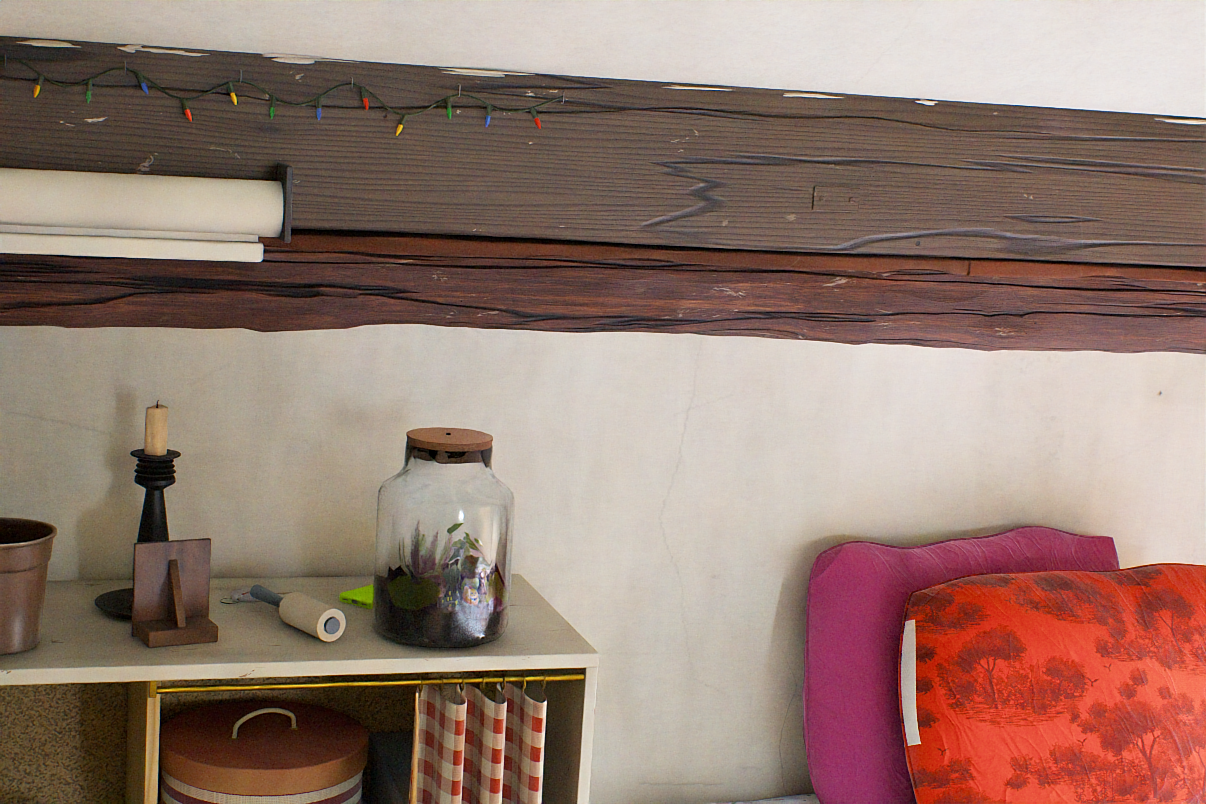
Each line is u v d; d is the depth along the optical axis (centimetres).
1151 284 269.4
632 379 317.9
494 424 312.1
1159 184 249.9
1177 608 320.4
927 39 220.8
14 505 291.4
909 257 241.6
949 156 240.2
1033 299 264.2
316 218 218.0
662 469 322.3
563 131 224.9
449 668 269.2
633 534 322.8
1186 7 217.0
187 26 205.1
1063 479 346.2
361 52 214.2
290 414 301.7
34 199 201.7
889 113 236.7
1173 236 251.9
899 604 321.4
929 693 306.1
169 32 206.2
